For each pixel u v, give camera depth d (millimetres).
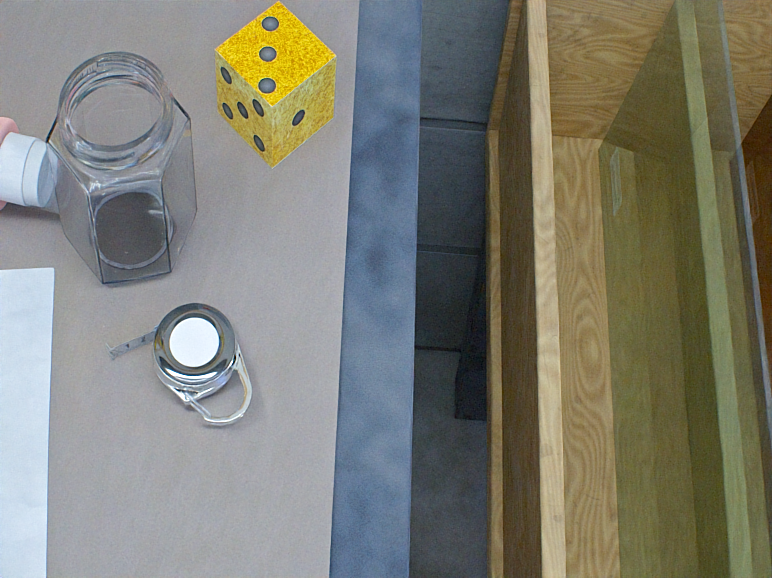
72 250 763
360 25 863
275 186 794
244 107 785
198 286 758
